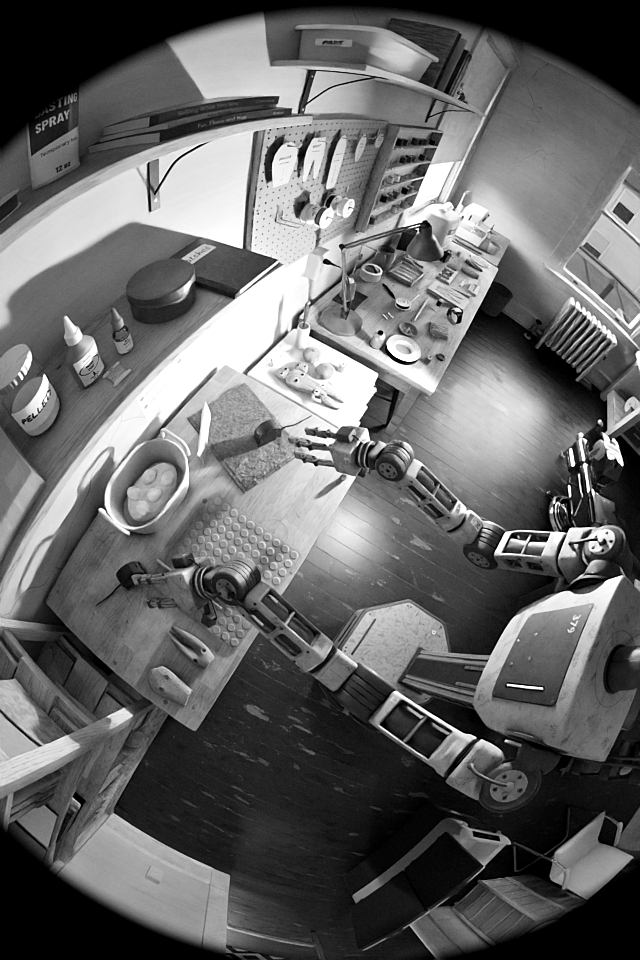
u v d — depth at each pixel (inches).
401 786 53.27
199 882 27.42
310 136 21.02
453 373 94.39
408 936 25.12
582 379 111.86
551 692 15.39
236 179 20.63
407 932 26.57
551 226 75.56
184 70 5.81
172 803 42.12
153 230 18.04
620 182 44.89
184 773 46.32
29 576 23.59
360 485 75.94
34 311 13.06
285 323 51.51
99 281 16.98
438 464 81.96
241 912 27.17
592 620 16.28
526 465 88.18
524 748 14.21
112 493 29.74
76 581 28.28
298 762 52.52
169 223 18.87
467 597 71.55
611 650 14.83
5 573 11.95
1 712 10.68
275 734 54.10
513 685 19.03
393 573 70.41
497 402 94.21
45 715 15.54
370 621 56.00
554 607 21.38
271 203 26.18
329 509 36.99
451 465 82.65
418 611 58.13
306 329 47.87
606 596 16.74
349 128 23.51
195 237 22.64
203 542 32.89
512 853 44.56
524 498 84.08
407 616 57.46
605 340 90.05
